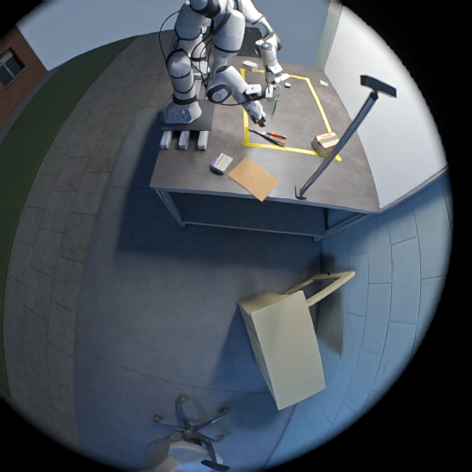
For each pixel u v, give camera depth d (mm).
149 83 2805
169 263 1568
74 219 2047
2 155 3142
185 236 1627
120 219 1776
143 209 1774
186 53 588
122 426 1030
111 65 3525
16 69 3733
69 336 1573
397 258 533
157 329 1390
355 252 918
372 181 721
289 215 1321
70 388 1331
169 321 1403
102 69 3461
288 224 1300
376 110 597
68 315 1658
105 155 2310
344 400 489
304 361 655
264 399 1033
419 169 369
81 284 1762
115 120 2551
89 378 1261
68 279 1801
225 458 771
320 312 1199
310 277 1345
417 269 383
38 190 2361
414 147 378
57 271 1853
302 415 768
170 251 1601
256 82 1074
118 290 1545
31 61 4140
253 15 560
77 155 2429
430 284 283
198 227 1637
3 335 1624
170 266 1558
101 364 1314
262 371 929
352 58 641
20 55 3447
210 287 1455
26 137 3047
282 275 1395
